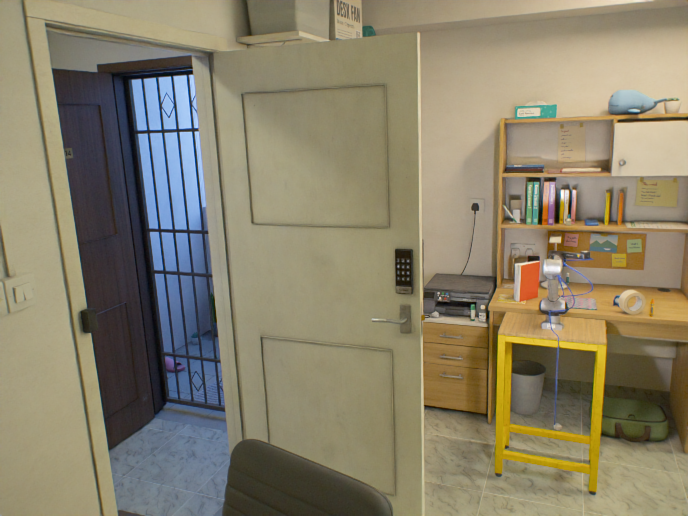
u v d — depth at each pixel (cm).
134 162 338.3
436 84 358.2
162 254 347.3
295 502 123.2
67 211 165.6
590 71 325.7
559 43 328.2
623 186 331.3
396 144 209.6
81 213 297.3
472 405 343.5
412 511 242.8
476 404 342.5
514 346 377.8
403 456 238.4
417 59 200.1
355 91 210.8
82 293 172.1
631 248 336.6
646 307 303.0
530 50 334.5
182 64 294.2
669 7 305.3
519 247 358.9
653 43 311.6
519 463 296.9
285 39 243.2
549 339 261.3
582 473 286.6
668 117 315.5
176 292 468.0
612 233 338.8
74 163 291.6
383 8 333.8
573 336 260.2
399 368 229.8
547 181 329.6
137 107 416.5
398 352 228.4
